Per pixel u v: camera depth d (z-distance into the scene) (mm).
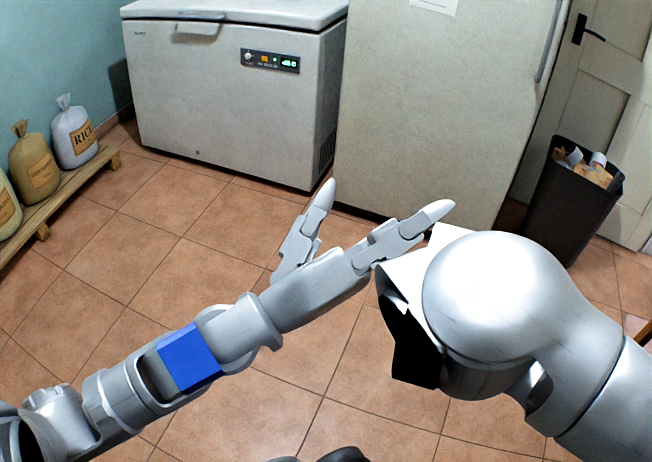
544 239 1682
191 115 1825
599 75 1390
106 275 1537
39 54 1537
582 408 141
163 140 2009
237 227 1773
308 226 338
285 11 1346
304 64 1452
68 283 1487
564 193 1487
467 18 1086
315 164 1815
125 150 2147
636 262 1773
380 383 1313
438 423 1212
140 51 1660
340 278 304
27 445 136
